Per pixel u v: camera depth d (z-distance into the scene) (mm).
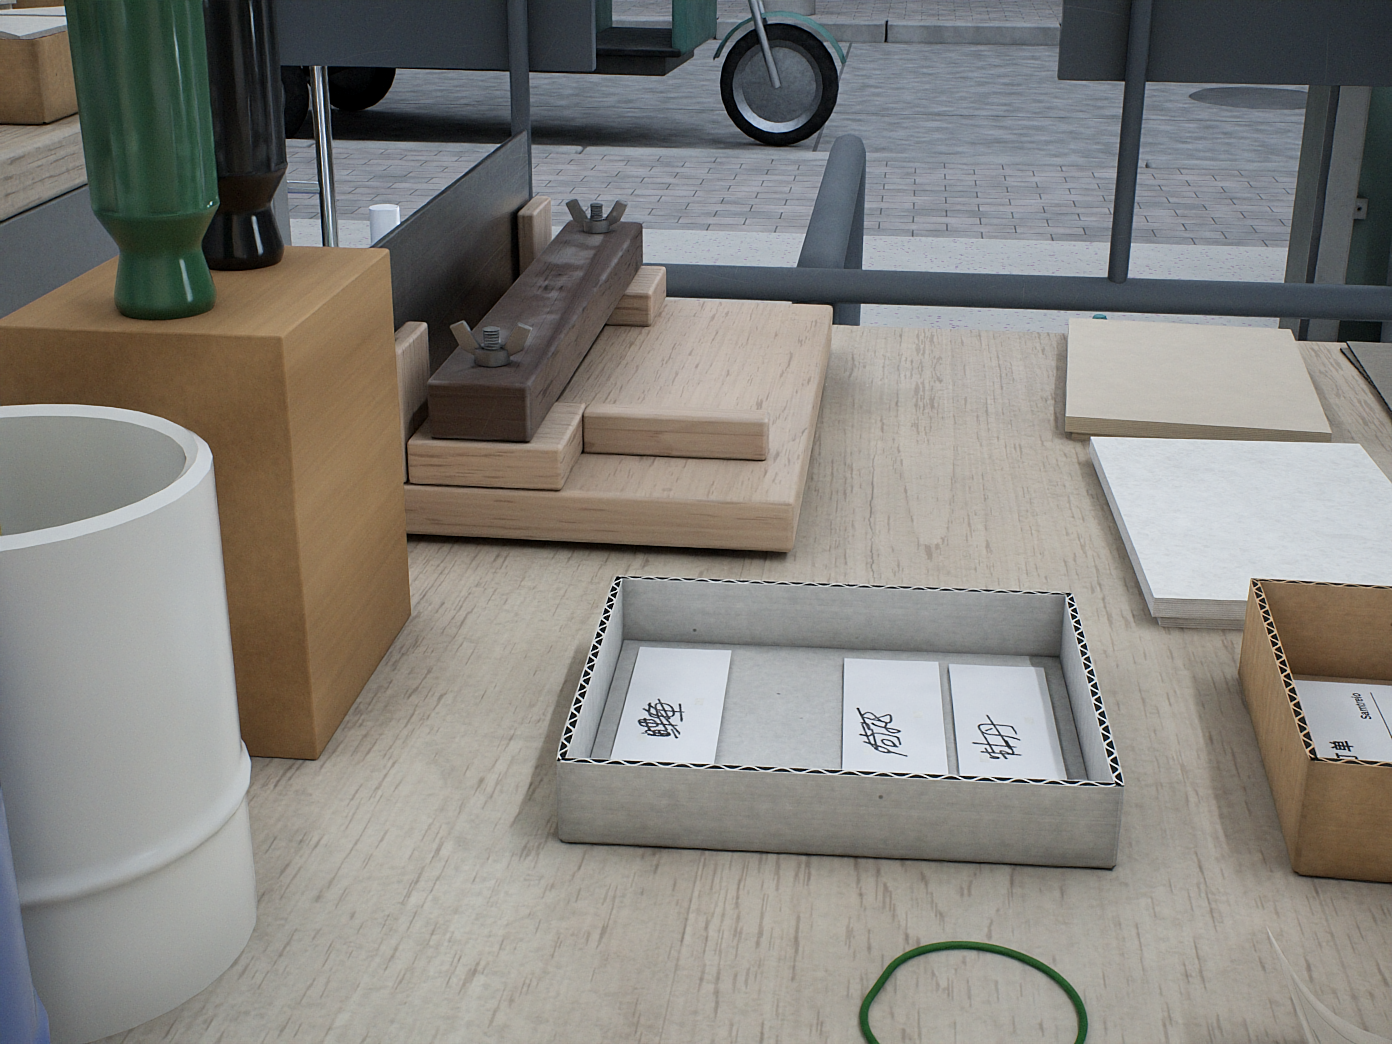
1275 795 438
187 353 423
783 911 398
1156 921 395
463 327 590
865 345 819
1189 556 562
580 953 383
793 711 479
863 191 1324
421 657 516
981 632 510
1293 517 593
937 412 728
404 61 913
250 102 461
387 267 501
